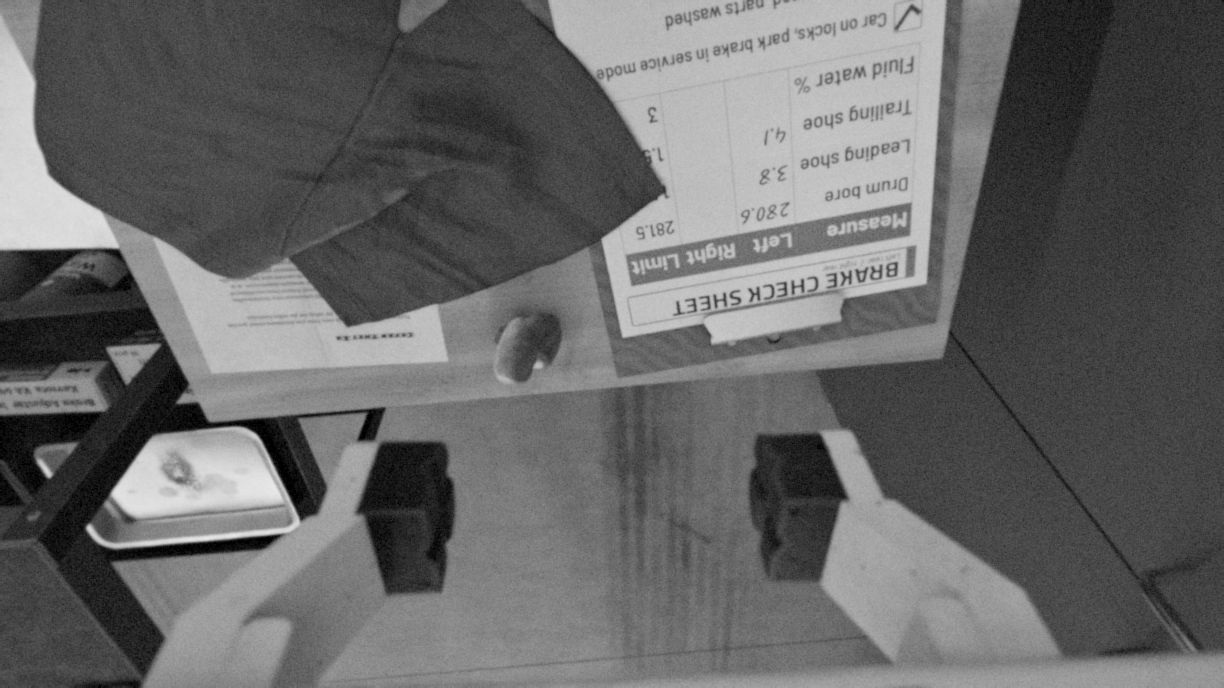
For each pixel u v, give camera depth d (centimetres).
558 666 220.9
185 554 107.6
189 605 196.9
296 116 41.5
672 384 161.0
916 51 40.8
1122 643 62.3
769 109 42.3
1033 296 71.3
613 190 44.5
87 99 40.5
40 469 101.5
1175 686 7.0
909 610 9.6
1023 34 69.1
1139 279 56.6
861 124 43.1
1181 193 51.6
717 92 41.6
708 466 175.8
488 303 49.4
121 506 105.9
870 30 40.1
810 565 11.0
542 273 48.3
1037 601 75.3
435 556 10.7
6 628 65.1
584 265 48.1
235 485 104.6
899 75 41.5
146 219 44.7
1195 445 52.3
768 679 7.1
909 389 104.8
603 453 171.9
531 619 207.0
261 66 39.9
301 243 43.2
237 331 49.8
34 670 68.9
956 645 8.2
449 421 164.2
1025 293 72.7
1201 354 51.1
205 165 42.9
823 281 49.0
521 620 207.1
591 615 207.2
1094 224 61.3
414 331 50.4
